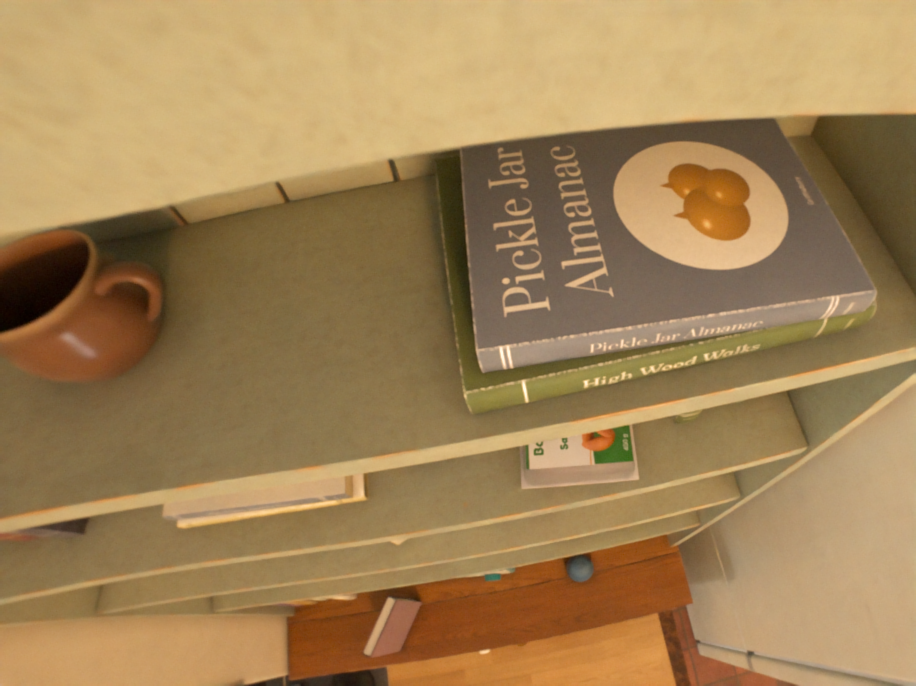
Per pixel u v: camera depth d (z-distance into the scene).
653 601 1.265
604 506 0.770
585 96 0.106
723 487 0.790
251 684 1.610
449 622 1.218
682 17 0.093
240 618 1.002
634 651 1.870
